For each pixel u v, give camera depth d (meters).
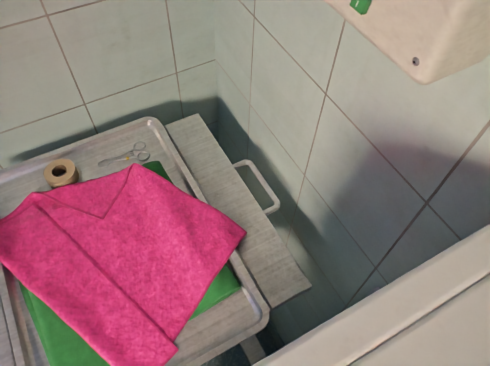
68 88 0.770
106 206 0.728
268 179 0.904
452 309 0.259
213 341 0.612
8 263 0.655
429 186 0.452
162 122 0.967
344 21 0.469
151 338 0.606
